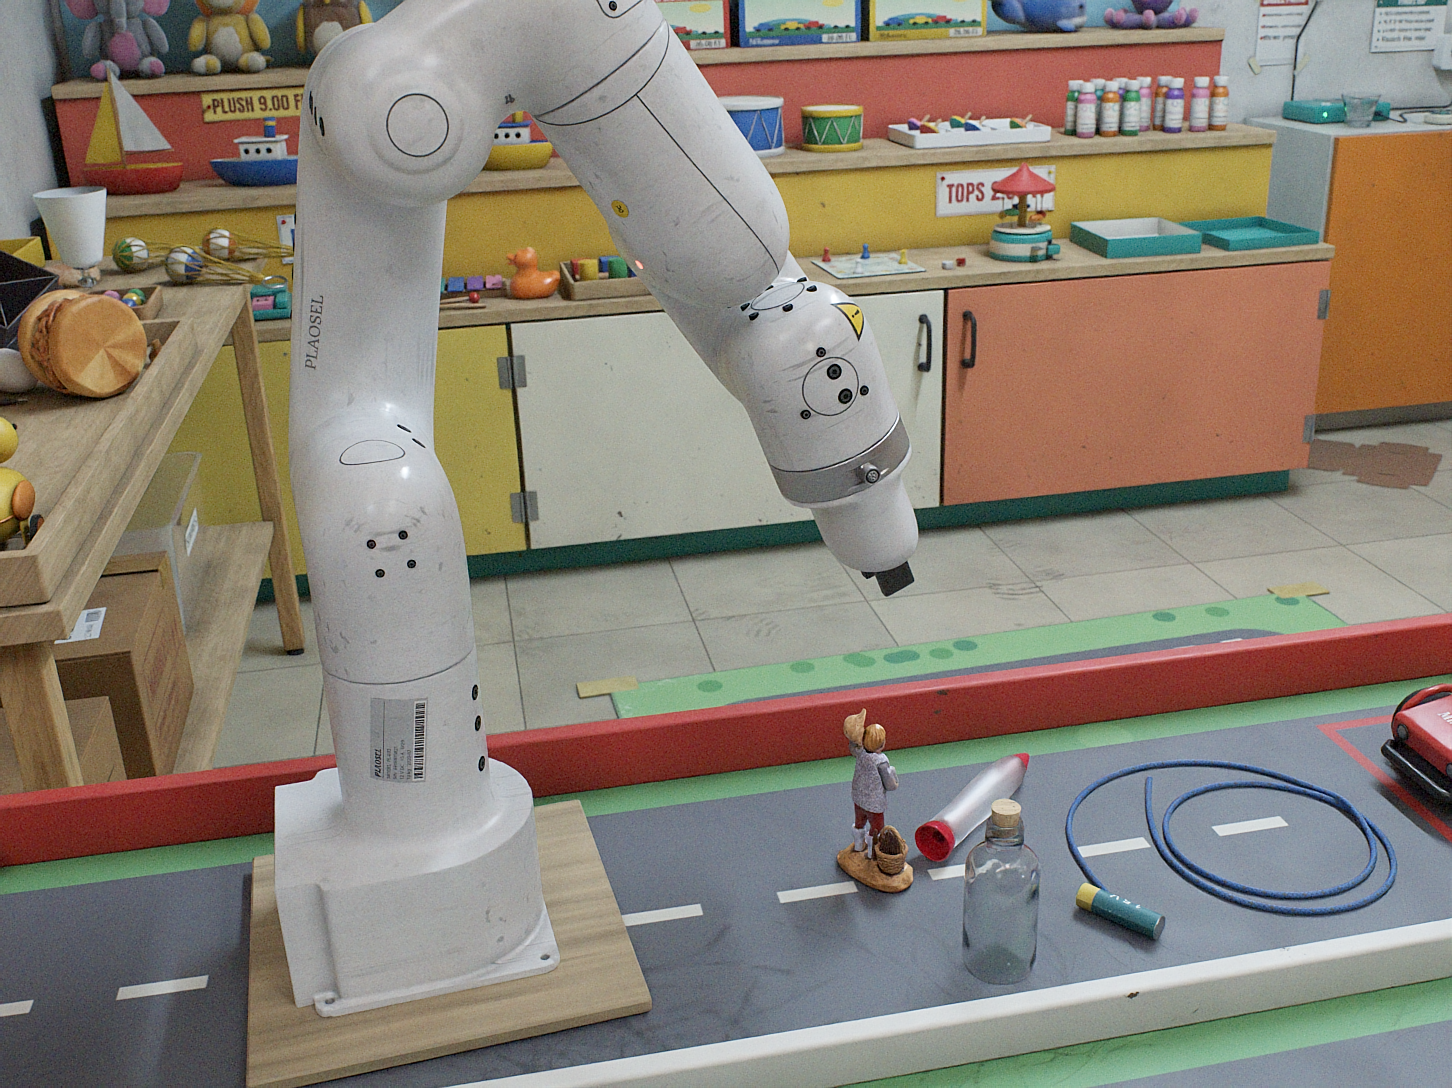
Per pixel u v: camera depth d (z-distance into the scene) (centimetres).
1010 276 279.8
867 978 77.9
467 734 75.4
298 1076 71.1
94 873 89.4
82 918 85.1
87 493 116.8
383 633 70.8
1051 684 100.5
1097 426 295.3
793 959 79.6
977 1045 71.1
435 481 71.7
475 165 65.3
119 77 294.3
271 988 77.1
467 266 285.7
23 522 109.1
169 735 171.0
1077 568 281.9
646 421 276.2
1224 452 303.4
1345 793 92.9
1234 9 347.1
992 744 100.3
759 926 82.4
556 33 63.9
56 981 79.8
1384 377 346.0
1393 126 333.3
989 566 284.3
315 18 294.1
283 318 262.7
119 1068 73.2
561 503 278.9
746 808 93.9
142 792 90.2
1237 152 308.3
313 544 70.2
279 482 248.7
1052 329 285.6
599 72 65.0
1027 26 324.6
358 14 297.2
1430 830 88.7
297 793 81.2
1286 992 73.9
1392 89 362.5
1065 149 299.6
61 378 145.9
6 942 83.2
